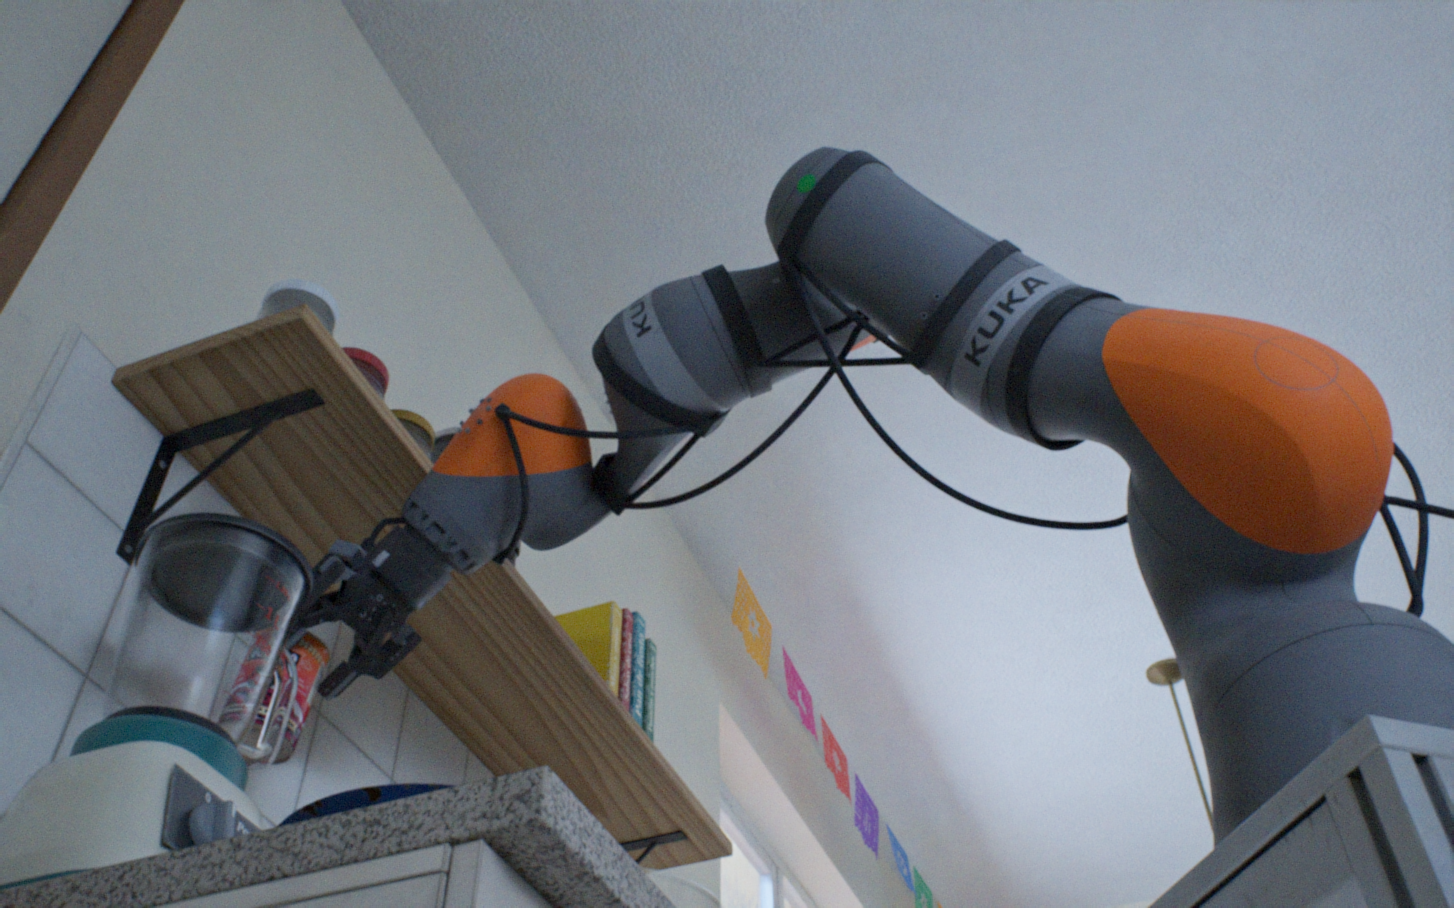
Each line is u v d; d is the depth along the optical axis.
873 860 3.741
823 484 2.761
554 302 2.416
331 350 1.264
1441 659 0.787
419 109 2.136
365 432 1.335
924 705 3.333
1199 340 0.941
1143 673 3.243
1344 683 0.774
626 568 2.501
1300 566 0.923
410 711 1.636
